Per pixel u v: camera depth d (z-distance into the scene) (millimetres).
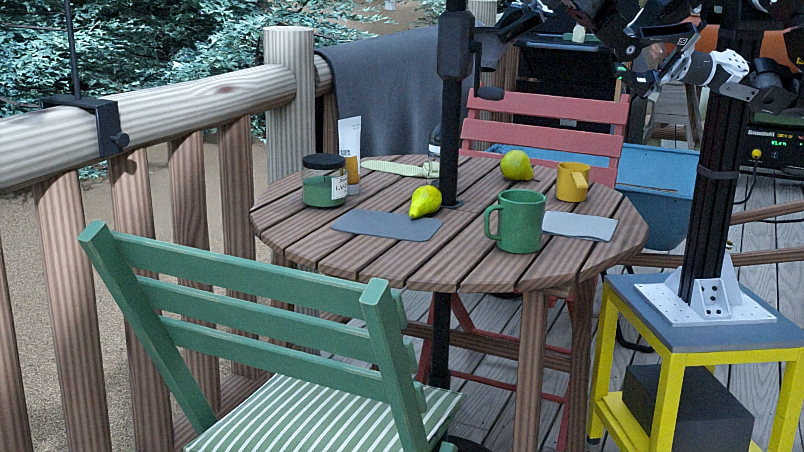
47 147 1222
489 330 2615
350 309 918
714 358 1574
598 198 1631
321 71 1974
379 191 1657
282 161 1950
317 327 976
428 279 1209
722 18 1548
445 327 1654
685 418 1701
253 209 1512
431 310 2140
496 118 3552
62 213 1303
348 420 1247
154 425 1618
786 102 1335
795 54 1372
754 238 3534
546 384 2295
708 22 1586
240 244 1813
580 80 3177
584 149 2037
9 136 1172
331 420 1245
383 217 1476
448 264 1269
